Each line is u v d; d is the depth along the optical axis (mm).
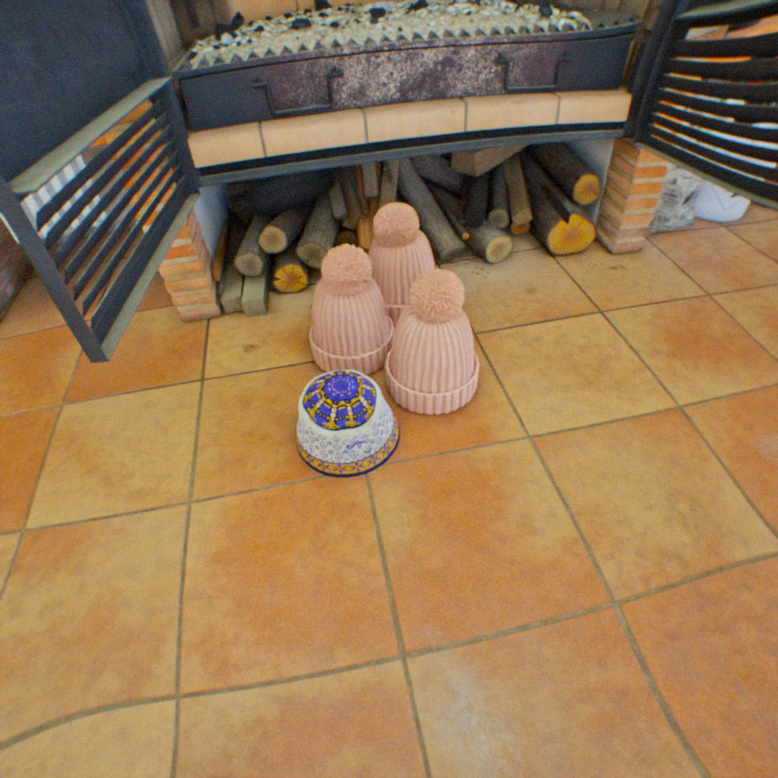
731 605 658
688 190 1295
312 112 969
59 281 516
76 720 609
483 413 949
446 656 649
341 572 741
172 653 667
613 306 1163
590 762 546
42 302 1347
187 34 1179
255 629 689
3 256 1367
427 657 649
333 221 1281
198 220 1154
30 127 498
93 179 1490
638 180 1164
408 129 992
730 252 1319
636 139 1039
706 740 559
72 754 587
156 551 783
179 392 1044
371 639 671
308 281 1268
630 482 820
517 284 1252
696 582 687
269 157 1004
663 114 957
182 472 893
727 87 829
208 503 842
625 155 1167
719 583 682
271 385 1042
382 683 630
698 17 826
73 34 591
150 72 777
